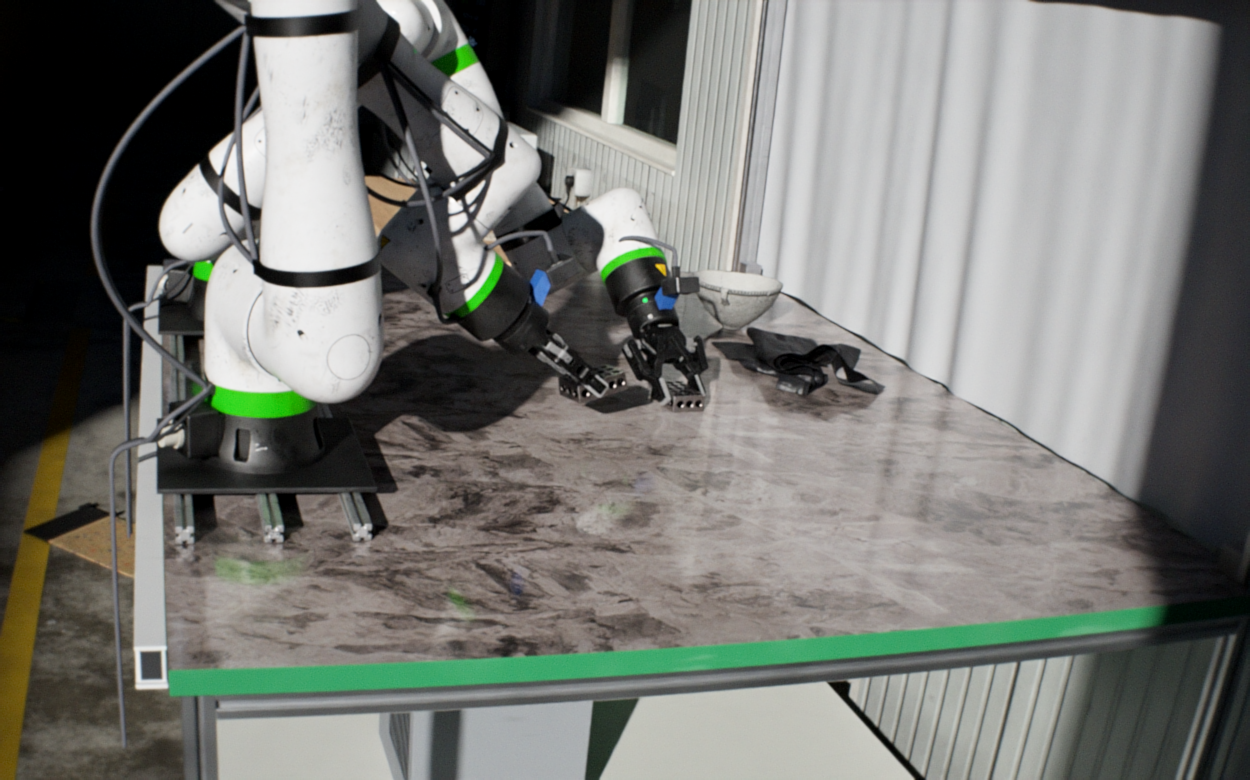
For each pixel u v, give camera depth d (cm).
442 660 123.6
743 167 300.5
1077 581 154.7
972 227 223.5
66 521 349.9
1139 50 181.8
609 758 229.2
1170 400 178.6
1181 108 173.6
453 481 167.4
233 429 155.4
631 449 185.3
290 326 137.0
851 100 263.1
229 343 151.6
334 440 169.3
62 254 654.1
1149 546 167.5
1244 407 164.6
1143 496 183.3
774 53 290.5
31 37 726.4
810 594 145.4
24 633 290.6
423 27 189.8
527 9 508.0
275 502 149.8
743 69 319.0
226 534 145.0
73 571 323.8
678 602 140.6
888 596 146.5
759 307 250.1
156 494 154.1
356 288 137.1
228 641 122.2
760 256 305.2
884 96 251.9
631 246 208.7
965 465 192.3
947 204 230.9
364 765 218.9
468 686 126.4
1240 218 163.6
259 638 123.6
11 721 255.6
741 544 157.0
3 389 449.0
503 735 202.1
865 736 243.4
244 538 144.5
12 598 305.7
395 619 130.5
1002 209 215.7
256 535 145.7
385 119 158.8
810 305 283.3
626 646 130.0
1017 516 174.1
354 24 130.6
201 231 195.5
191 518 142.9
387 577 139.3
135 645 119.8
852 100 262.8
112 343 514.4
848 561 155.0
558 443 184.8
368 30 148.9
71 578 320.1
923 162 239.5
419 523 153.7
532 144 447.0
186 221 194.9
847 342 255.9
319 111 130.4
